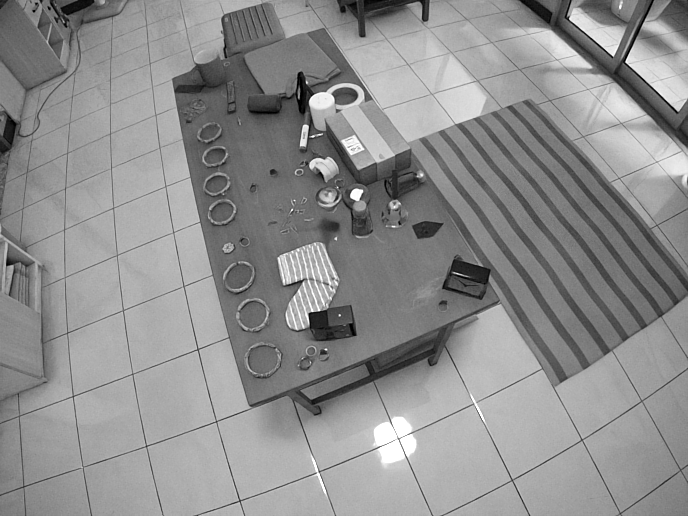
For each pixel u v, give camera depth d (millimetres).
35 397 1491
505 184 1866
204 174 1044
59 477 1333
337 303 851
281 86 1180
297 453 1371
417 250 900
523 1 2632
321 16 2649
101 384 1515
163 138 2162
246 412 1448
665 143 1959
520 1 2664
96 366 1553
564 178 1867
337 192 783
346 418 1423
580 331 1510
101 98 2409
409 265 884
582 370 1435
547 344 1495
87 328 1638
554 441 1329
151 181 2014
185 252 1794
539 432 1350
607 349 1464
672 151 1930
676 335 1468
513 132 2021
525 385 1435
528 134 2011
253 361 801
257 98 1096
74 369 1549
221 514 1275
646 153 1929
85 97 2437
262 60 1246
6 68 2364
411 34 2483
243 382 781
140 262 1783
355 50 2425
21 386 1461
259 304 860
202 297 1683
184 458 1372
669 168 1876
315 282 862
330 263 879
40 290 1731
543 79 2224
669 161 1898
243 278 891
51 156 2187
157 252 1803
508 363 1479
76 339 1615
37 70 2504
